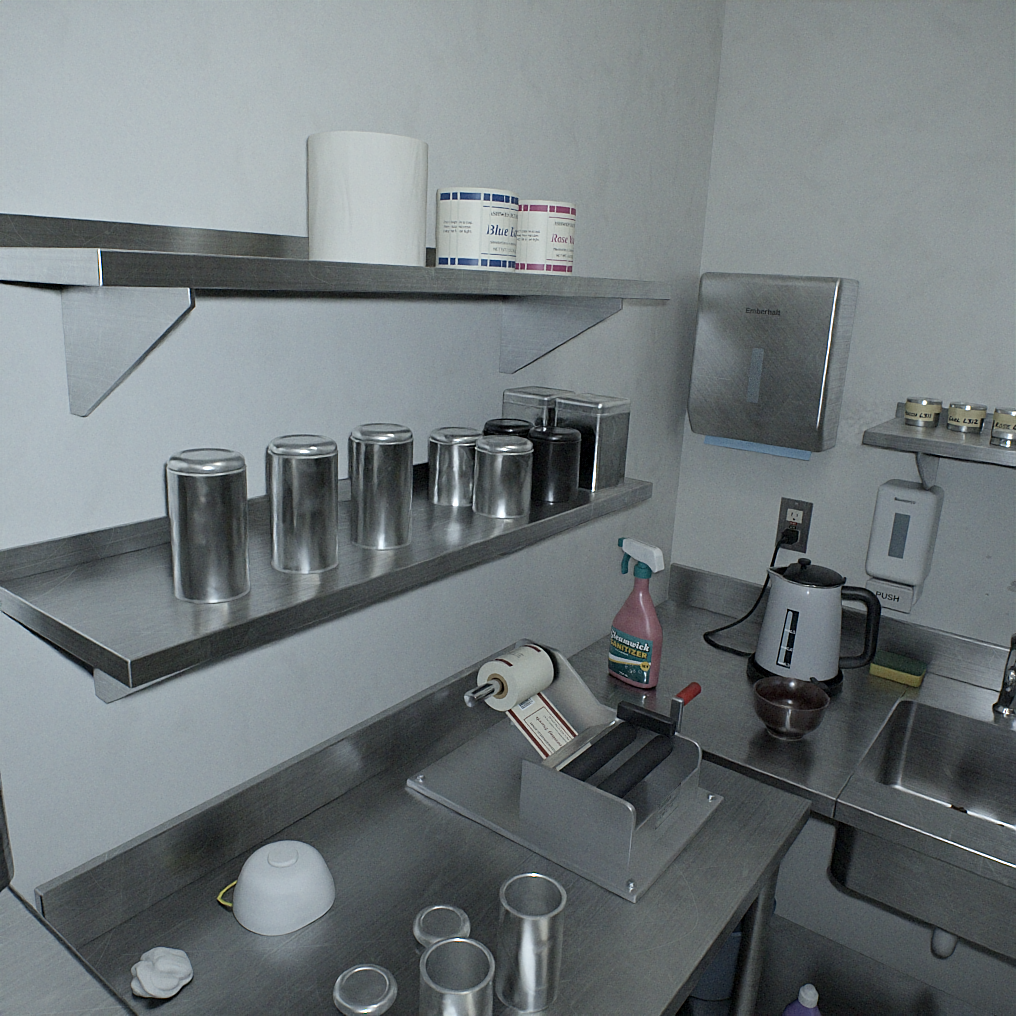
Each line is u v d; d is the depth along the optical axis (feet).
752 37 5.514
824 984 5.808
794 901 6.488
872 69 5.119
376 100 3.360
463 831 3.705
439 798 3.889
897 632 5.590
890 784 5.275
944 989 5.883
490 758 4.217
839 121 5.291
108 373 2.425
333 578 2.702
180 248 2.782
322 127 3.177
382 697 4.123
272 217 3.081
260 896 3.062
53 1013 1.592
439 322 3.924
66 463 2.646
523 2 3.949
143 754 3.083
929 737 5.098
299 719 3.697
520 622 5.010
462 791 3.931
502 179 4.084
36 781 2.765
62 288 2.502
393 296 3.654
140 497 2.877
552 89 4.258
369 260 2.750
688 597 6.500
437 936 3.024
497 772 4.099
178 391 2.915
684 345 6.064
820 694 4.675
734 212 5.808
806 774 4.268
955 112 4.896
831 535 5.812
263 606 2.448
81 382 2.532
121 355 2.364
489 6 3.770
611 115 4.735
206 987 2.810
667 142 5.303
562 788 3.566
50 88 2.384
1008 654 5.197
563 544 5.235
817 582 4.990
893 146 5.132
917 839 3.856
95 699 2.885
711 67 5.584
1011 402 5.002
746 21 5.517
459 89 3.724
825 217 5.453
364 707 4.030
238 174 2.932
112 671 2.131
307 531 2.691
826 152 5.374
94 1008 1.610
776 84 5.480
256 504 3.246
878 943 6.127
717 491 6.268
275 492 2.679
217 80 2.795
